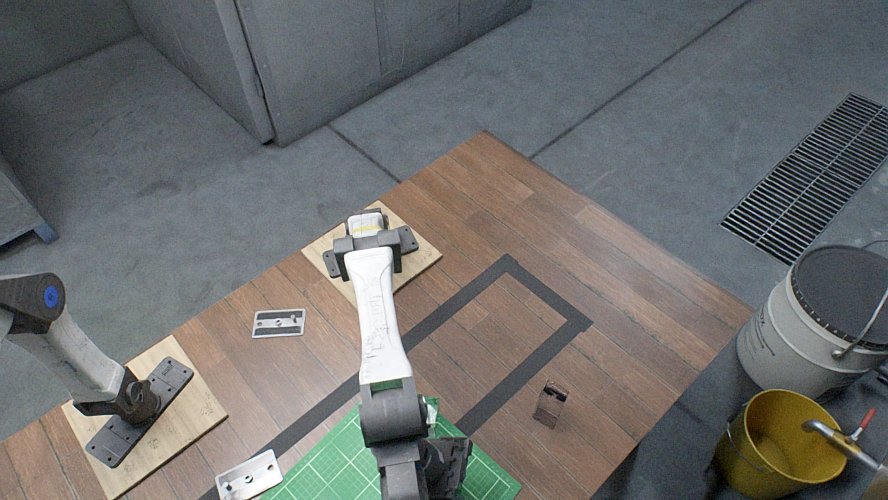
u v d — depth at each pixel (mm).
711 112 2609
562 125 2586
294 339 1092
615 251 1198
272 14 2122
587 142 2511
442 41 2866
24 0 2723
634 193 2314
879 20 3028
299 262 1206
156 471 946
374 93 2744
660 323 1088
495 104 2695
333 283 1157
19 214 2096
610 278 1156
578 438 957
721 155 2434
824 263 1593
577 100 2694
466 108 2683
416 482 652
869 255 1603
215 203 2354
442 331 1092
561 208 1277
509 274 1170
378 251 752
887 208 2223
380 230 872
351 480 924
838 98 2642
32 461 962
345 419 987
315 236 2227
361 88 2664
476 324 1099
